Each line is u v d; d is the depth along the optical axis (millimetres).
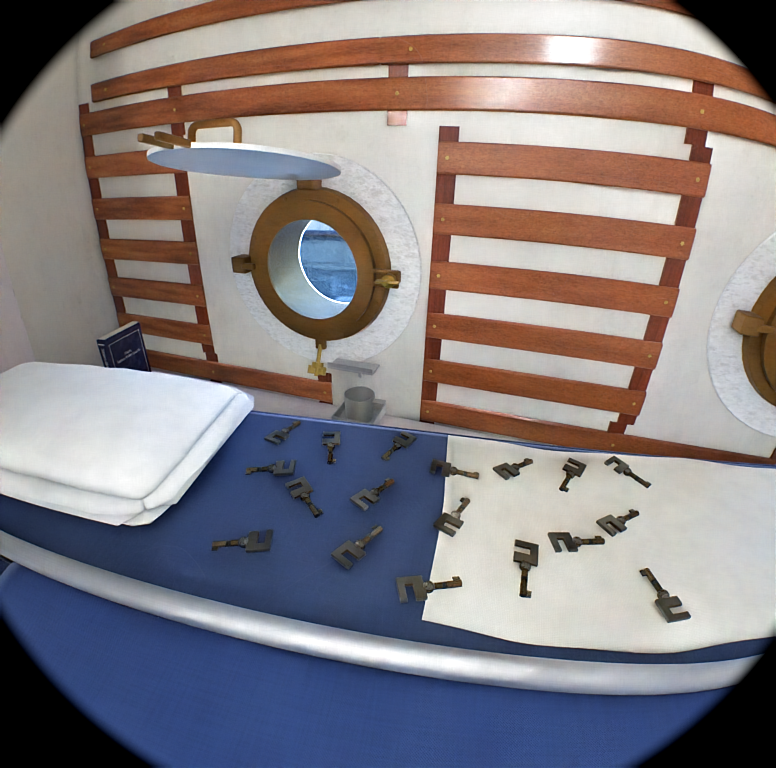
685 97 493
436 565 410
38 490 393
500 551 427
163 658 305
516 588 386
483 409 811
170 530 435
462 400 816
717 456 698
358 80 612
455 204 657
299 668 309
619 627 345
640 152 550
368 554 422
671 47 468
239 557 410
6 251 679
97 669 287
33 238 737
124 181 827
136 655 304
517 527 458
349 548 417
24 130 653
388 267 729
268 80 655
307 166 509
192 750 244
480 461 563
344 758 252
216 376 980
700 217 560
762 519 456
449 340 768
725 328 610
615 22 484
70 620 321
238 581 384
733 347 617
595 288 646
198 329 932
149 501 396
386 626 351
